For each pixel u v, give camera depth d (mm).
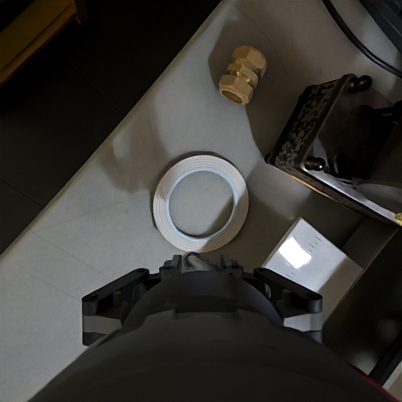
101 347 62
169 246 333
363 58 348
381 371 347
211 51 303
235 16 302
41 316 312
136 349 52
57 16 899
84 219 303
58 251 303
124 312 156
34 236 294
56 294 311
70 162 1120
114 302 175
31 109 1056
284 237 305
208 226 341
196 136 316
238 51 289
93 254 313
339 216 386
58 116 1080
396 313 362
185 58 298
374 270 341
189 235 337
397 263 347
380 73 358
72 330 323
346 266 330
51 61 1044
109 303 174
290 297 175
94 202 302
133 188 309
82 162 1130
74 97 1081
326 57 336
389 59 357
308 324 166
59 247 302
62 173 1121
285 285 185
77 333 325
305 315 164
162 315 70
